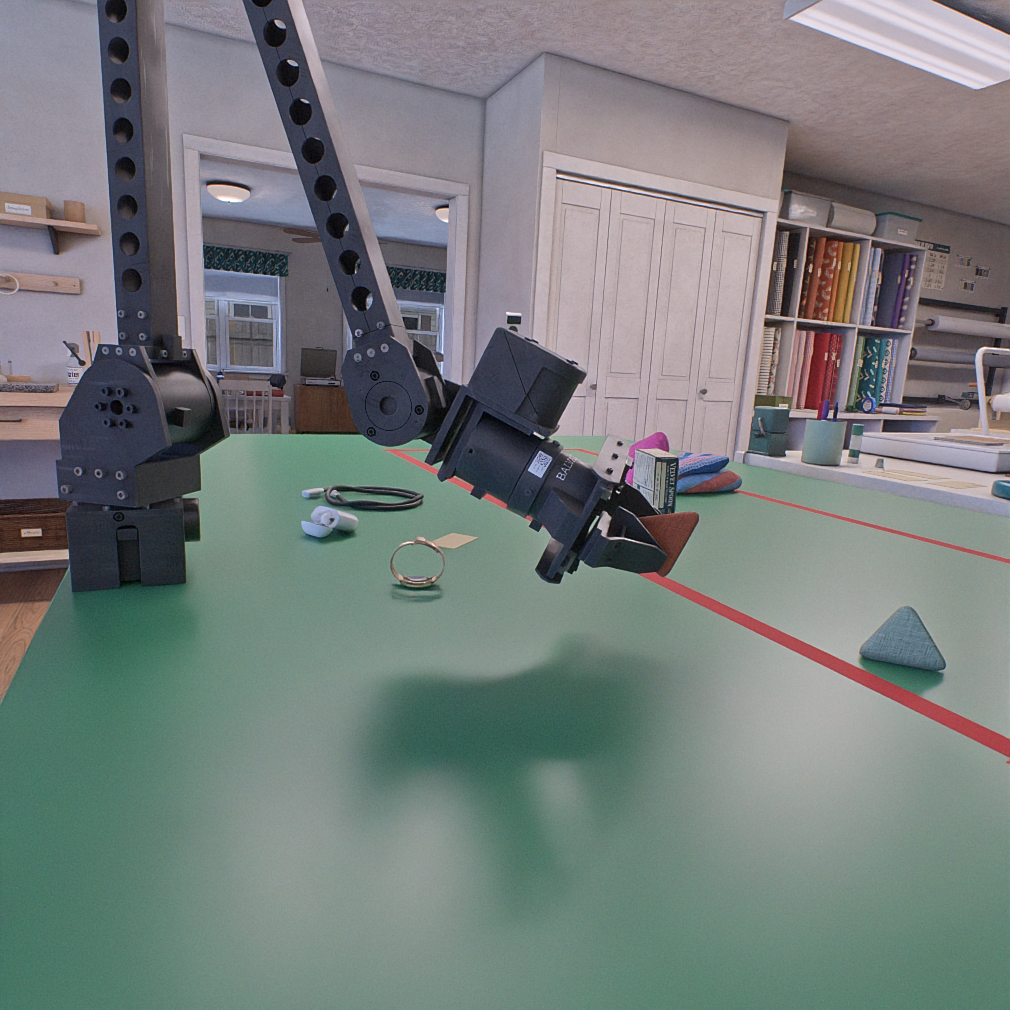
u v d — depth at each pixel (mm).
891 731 395
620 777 336
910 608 491
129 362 518
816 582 681
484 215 3859
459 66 3375
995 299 6106
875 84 3323
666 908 255
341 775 326
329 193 515
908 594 658
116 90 514
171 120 3175
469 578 634
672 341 3851
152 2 502
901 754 371
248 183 5956
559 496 469
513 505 497
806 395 5096
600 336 3639
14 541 2799
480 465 490
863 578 704
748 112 3724
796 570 721
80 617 496
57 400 2642
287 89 477
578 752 356
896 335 5339
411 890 257
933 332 5833
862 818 315
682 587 641
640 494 525
